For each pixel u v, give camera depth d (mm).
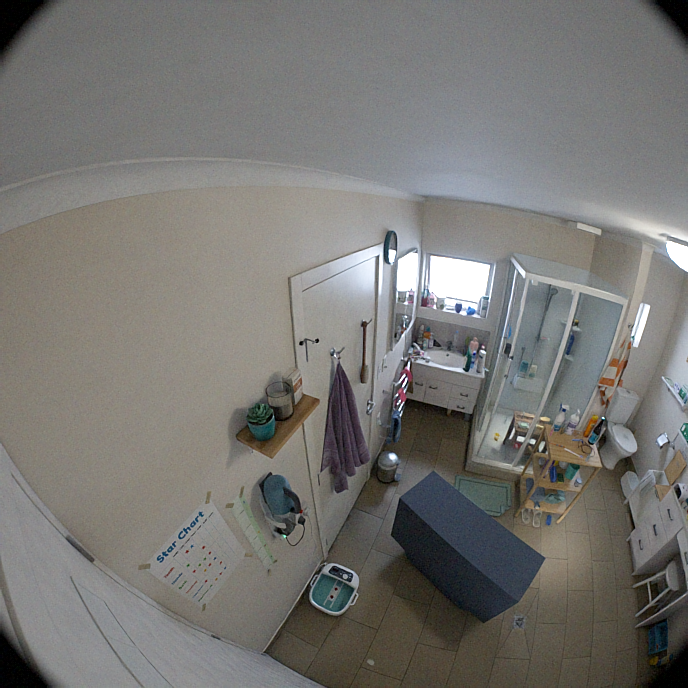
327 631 1283
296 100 232
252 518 885
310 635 1248
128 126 181
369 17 94
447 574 1352
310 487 1332
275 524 924
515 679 737
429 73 162
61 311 283
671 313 1666
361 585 1612
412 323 3037
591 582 1171
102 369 373
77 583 158
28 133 75
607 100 99
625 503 1673
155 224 426
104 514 361
